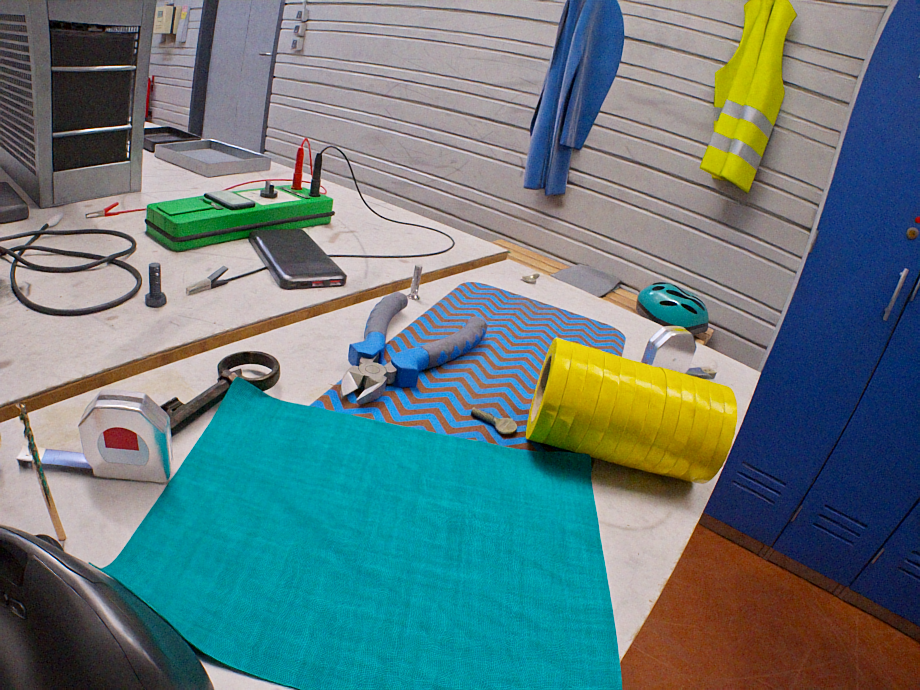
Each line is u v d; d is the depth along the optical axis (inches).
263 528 10.84
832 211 44.59
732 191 67.64
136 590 8.24
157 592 8.63
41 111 22.67
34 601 5.60
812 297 48.10
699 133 68.08
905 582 46.67
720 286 72.48
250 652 8.17
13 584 5.71
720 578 54.64
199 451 12.40
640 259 78.69
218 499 11.23
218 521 10.68
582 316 24.22
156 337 16.43
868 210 42.21
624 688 41.17
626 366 14.11
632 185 76.30
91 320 16.43
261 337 17.75
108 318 16.78
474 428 15.43
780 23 53.73
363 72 99.98
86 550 9.00
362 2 95.37
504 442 15.10
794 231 63.67
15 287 16.71
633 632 10.00
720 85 63.13
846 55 52.74
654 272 78.17
